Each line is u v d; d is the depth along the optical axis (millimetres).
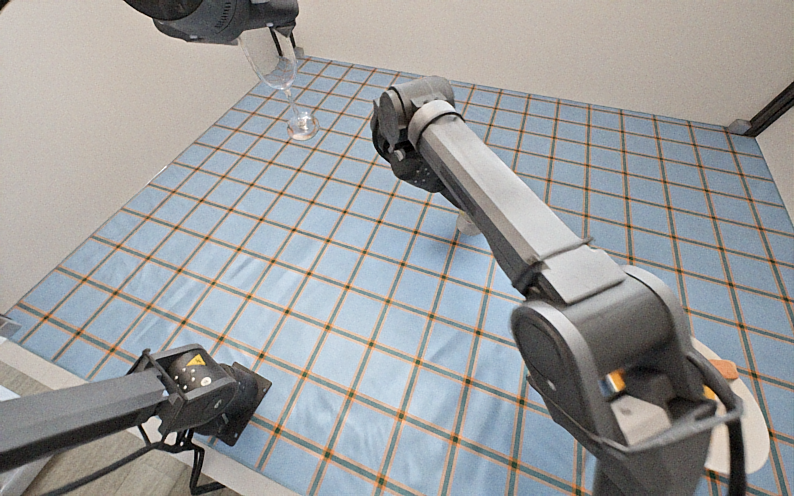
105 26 596
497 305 561
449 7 832
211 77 843
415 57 971
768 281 572
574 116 865
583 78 852
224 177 766
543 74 879
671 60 754
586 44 789
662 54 751
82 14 560
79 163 620
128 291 597
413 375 498
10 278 572
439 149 277
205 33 205
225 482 430
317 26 1004
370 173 760
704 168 738
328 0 928
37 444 228
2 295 568
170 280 608
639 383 201
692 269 590
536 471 425
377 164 777
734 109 786
